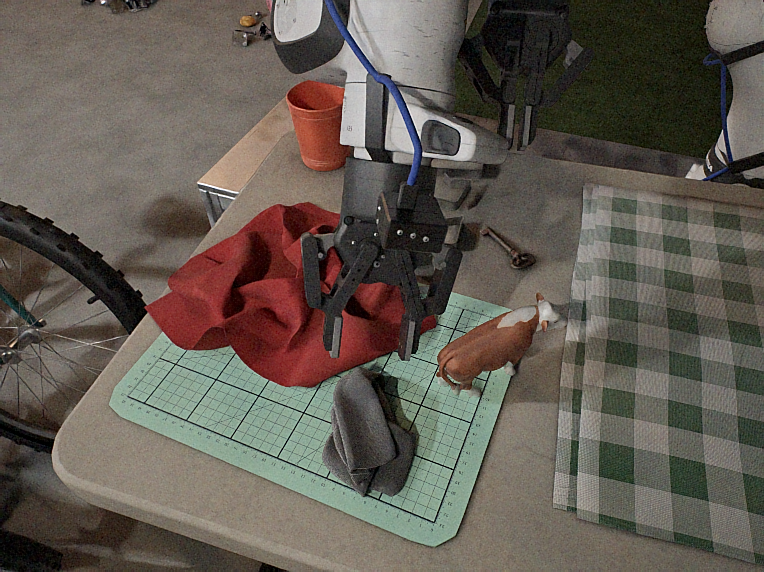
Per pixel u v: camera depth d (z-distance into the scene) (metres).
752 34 0.695
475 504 0.499
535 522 0.487
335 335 0.498
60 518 1.256
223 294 0.624
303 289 0.623
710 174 0.863
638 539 0.475
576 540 0.476
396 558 0.472
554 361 0.596
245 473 0.526
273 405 0.570
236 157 1.138
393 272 0.494
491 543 0.477
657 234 0.711
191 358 0.612
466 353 0.519
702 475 0.505
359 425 0.526
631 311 0.630
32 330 1.176
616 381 0.571
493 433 0.544
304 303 0.620
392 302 0.650
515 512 0.494
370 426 0.526
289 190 0.804
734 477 0.503
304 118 0.765
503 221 0.745
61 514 1.261
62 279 1.749
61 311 1.662
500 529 0.484
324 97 0.826
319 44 0.457
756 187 0.820
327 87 0.816
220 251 0.705
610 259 0.685
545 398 0.567
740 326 0.613
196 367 0.604
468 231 0.735
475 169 0.822
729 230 0.711
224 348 0.619
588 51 0.542
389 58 0.427
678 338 0.605
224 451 0.538
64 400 1.459
